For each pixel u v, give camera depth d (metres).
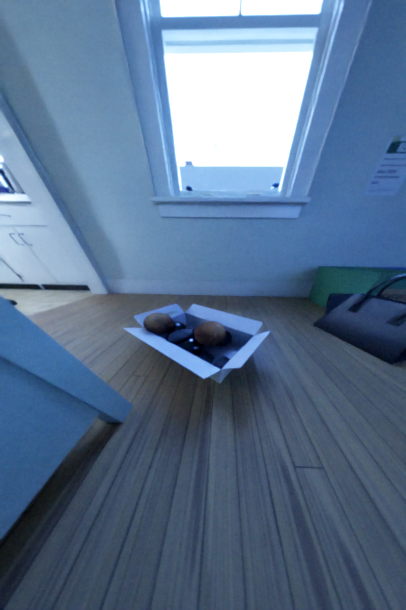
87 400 0.233
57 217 0.963
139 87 0.644
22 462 0.160
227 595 0.162
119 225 1.028
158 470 0.255
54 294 1.327
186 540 0.193
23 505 0.163
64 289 1.494
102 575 0.171
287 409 0.360
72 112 0.706
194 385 0.422
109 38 0.582
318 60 0.616
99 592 0.162
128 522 0.205
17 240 1.109
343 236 1.031
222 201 0.880
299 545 0.191
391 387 0.425
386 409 0.363
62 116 0.715
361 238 1.036
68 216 0.990
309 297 1.257
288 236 1.042
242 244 1.088
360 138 0.732
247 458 0.272
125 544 0.190
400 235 1.015
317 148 0.748
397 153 0.761
